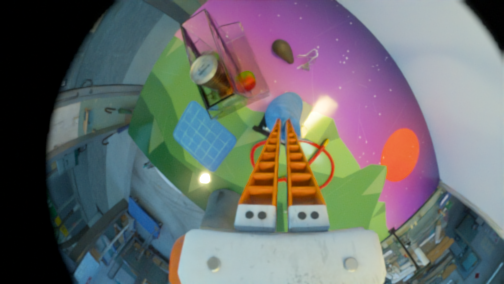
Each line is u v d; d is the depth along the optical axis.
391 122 0.561
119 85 0.510
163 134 0.537
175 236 2.067
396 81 0.480
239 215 0.065
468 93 0.180
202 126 0.540
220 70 0.254
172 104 0.487
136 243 2.022
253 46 0.425
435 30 0.128
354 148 0.609
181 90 0.468
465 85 0.174
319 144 0.598
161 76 0.420
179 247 0.305
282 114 0.159
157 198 1.719
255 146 0.538
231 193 0.653
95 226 0.761
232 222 0.561
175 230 1.997
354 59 0.452
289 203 0.072
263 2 0.326
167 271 2.325
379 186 0.696
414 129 0.572
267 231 0.066
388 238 1.147
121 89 0.563
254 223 0.063
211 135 0.559
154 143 0.549
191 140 0.560
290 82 0.495
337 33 0.403
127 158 1.414
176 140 0.556
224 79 0.291
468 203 0.421
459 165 0.437
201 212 1.818
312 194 0.084
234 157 0.606
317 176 0.656
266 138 0.580
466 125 0.274
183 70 0.431
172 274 0.242
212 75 0.239
